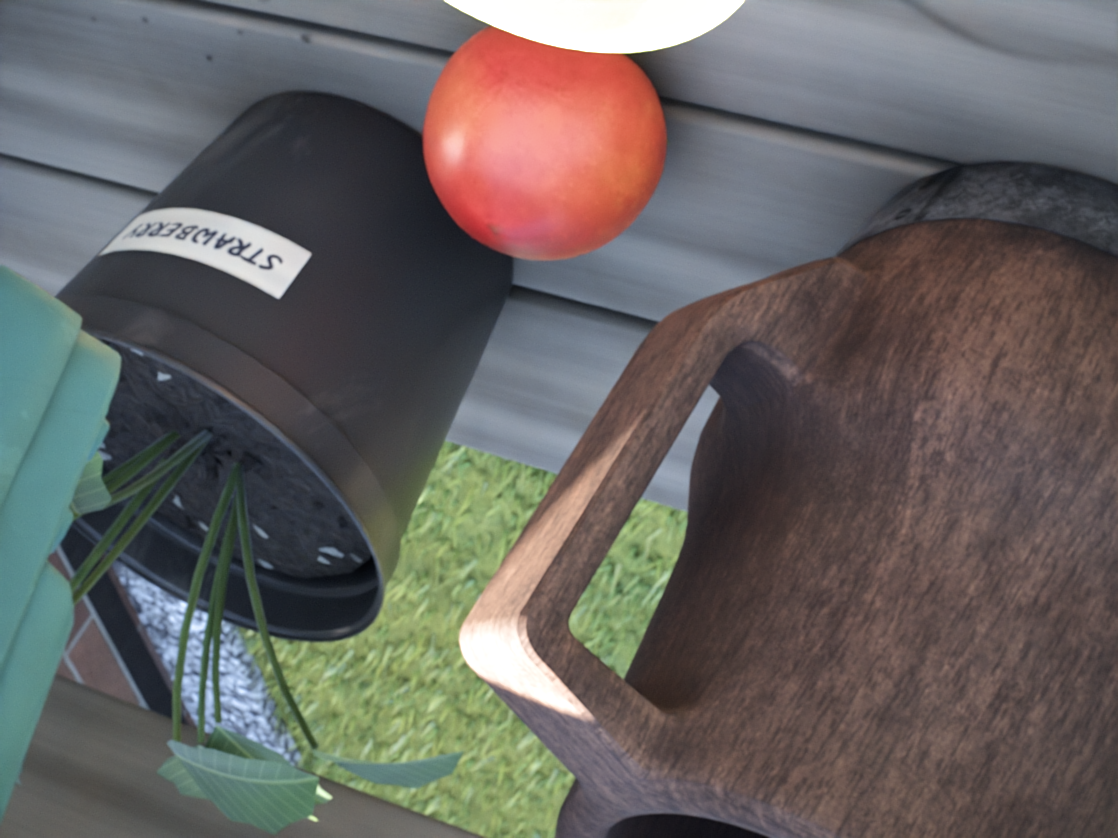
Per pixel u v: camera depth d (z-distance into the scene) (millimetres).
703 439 512
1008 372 463
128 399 607
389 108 610
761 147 555
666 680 458
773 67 532
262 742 3453
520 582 436
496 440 711
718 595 466
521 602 429
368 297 581
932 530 452
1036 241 491
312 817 633
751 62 534
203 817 673
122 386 599
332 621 622
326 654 3180
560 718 435
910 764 428
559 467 706
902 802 424
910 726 432
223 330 558
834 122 537
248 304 564
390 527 579
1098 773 445
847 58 519
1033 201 502
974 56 500
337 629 617
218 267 569
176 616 3245
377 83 604
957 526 452
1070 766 440
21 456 121
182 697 3466
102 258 589
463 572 2795
